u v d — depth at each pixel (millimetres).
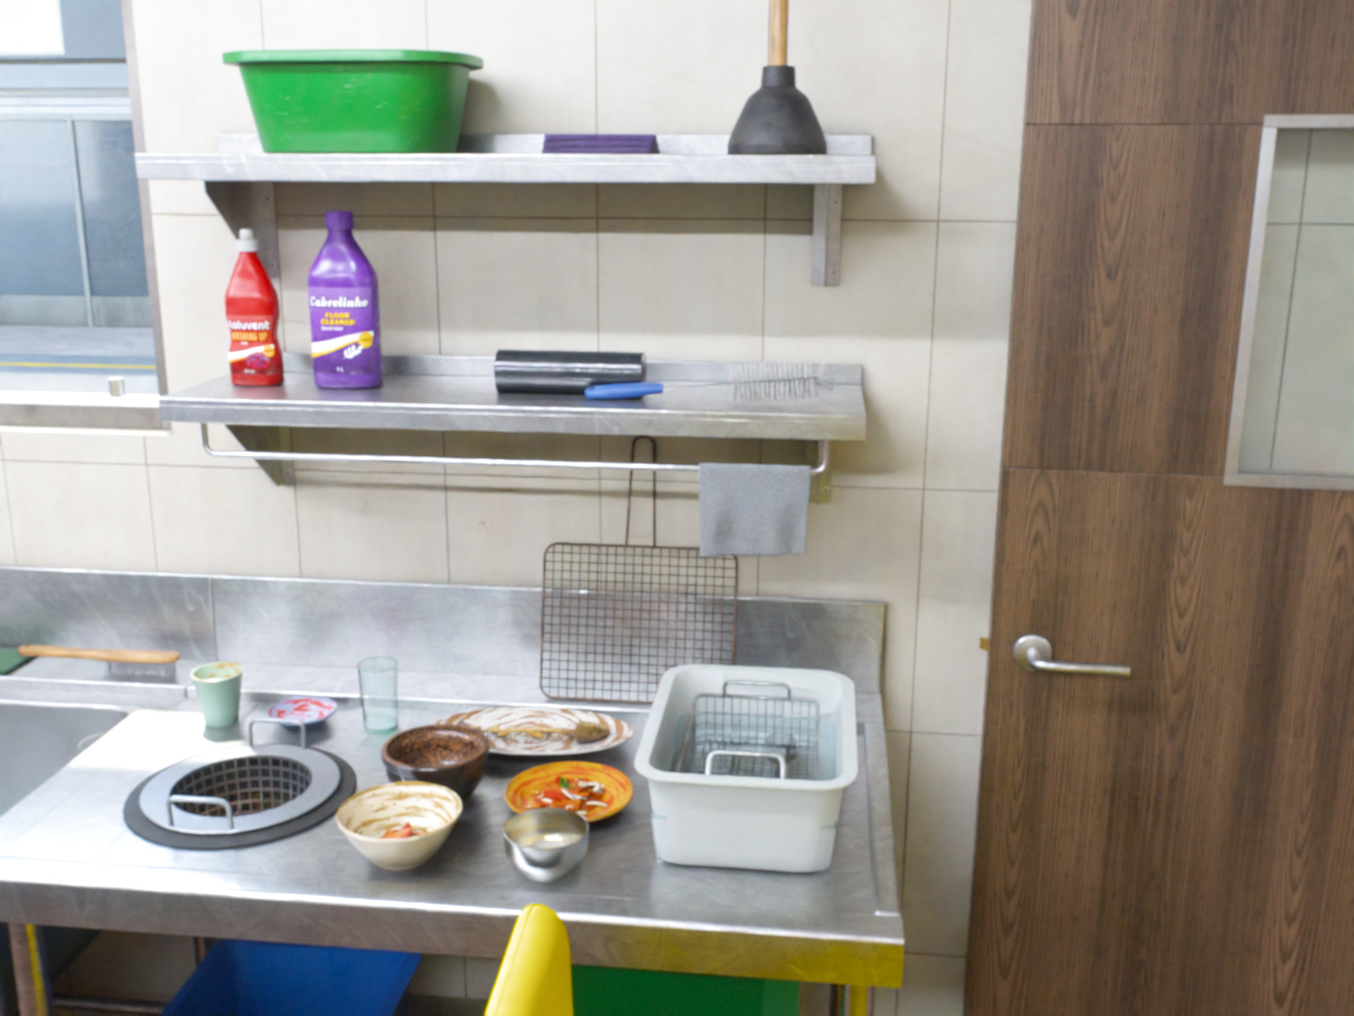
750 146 1722
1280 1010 1960
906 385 1964
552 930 1164
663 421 1755
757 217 1928
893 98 1865
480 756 1732
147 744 1928
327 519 2128
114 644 2213
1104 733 1901
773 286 1951
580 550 2040
